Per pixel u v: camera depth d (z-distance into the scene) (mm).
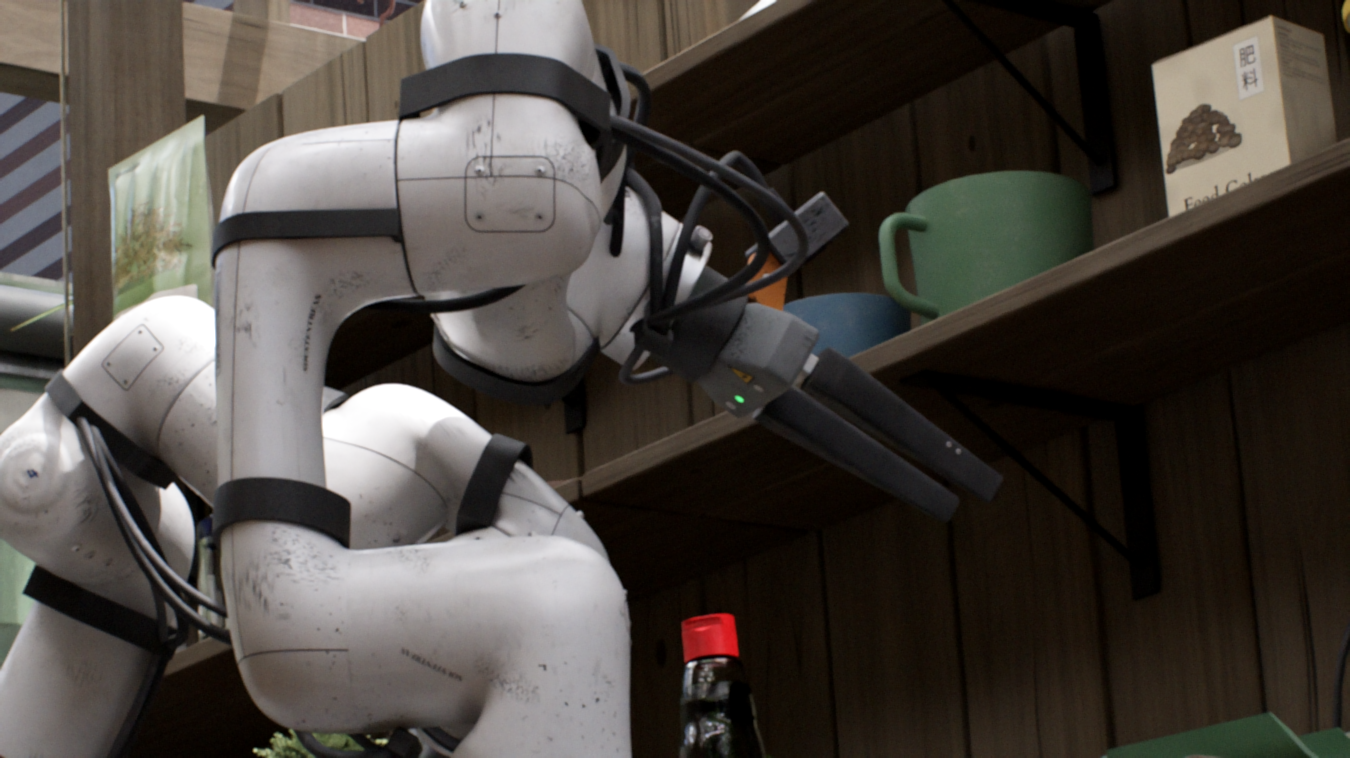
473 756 1694
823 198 2061
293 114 3662
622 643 1721
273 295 1759
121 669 2180
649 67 3216
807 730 2951
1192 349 2583
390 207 1765
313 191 1769
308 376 1768
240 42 5258
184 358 2068
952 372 2596
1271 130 2446
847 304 2737
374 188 1766
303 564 1721
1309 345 2583
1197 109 2493
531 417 3285
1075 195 2617
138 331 2079
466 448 2044
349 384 3503
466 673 1704
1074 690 2722
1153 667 2666
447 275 1780
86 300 3903
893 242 2602
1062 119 2746
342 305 1787
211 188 3763
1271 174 2317
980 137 2875
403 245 1772
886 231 2603
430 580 1712
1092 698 2707
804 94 2902
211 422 2054
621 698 1713
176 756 3566
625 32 3250
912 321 2911
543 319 1942
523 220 1763
